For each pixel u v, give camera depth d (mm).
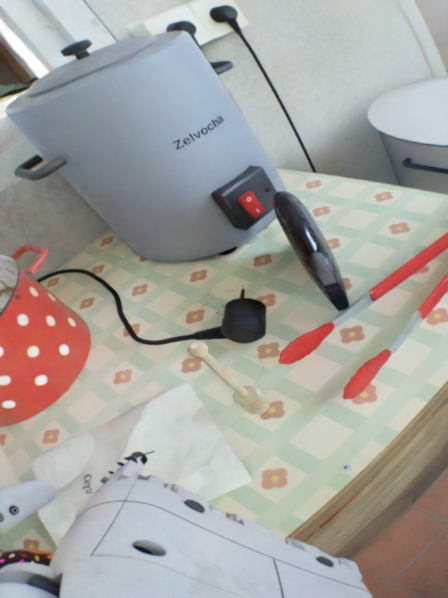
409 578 797
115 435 417
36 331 450
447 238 420
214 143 449
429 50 989
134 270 603
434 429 730
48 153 450
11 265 513
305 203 574
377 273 449
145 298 553
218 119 443
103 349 515
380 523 773
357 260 472
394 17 886
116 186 460
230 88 736
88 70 380
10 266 519
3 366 425
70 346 488
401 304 412
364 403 357
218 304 500
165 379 451
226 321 429
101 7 541
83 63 392
